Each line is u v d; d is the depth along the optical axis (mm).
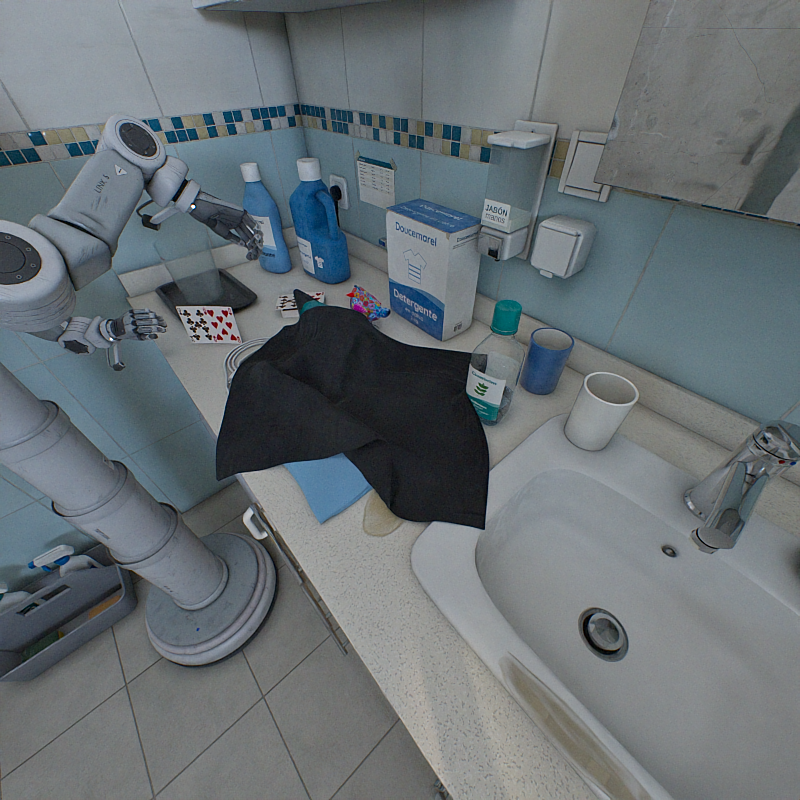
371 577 444
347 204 1036
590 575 552
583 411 521
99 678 1100
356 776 943
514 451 560
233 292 970
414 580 440
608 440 542
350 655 1131
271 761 965
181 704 1053
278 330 838
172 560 913
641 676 464
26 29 654
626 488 510
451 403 649
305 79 929
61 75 706
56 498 675
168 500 1406
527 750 333
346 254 965
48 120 724
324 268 963
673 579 502
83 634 1132
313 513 506
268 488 536
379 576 444
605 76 480
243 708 1044
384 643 394
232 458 575
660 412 625
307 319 765
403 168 822
